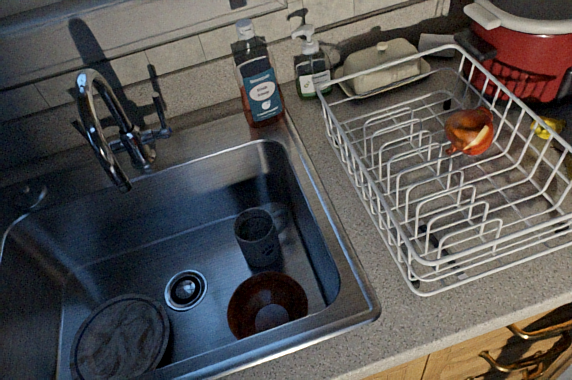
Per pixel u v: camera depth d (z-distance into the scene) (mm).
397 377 745
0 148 880
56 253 898
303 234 878
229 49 883
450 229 663
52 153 923
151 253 941
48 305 849
